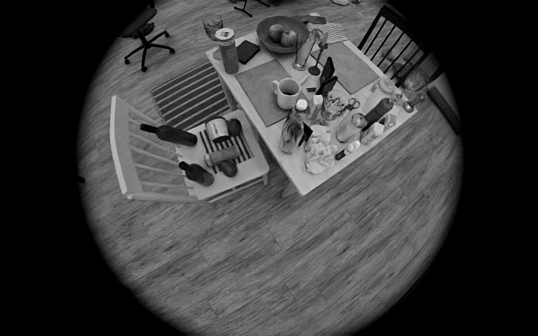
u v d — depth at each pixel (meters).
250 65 0.757
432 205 1.315
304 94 0.717
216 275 1.125
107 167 1.328
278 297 1.093
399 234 1.240
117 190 1.273
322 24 0.860
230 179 0.882
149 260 1.128
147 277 1.088
